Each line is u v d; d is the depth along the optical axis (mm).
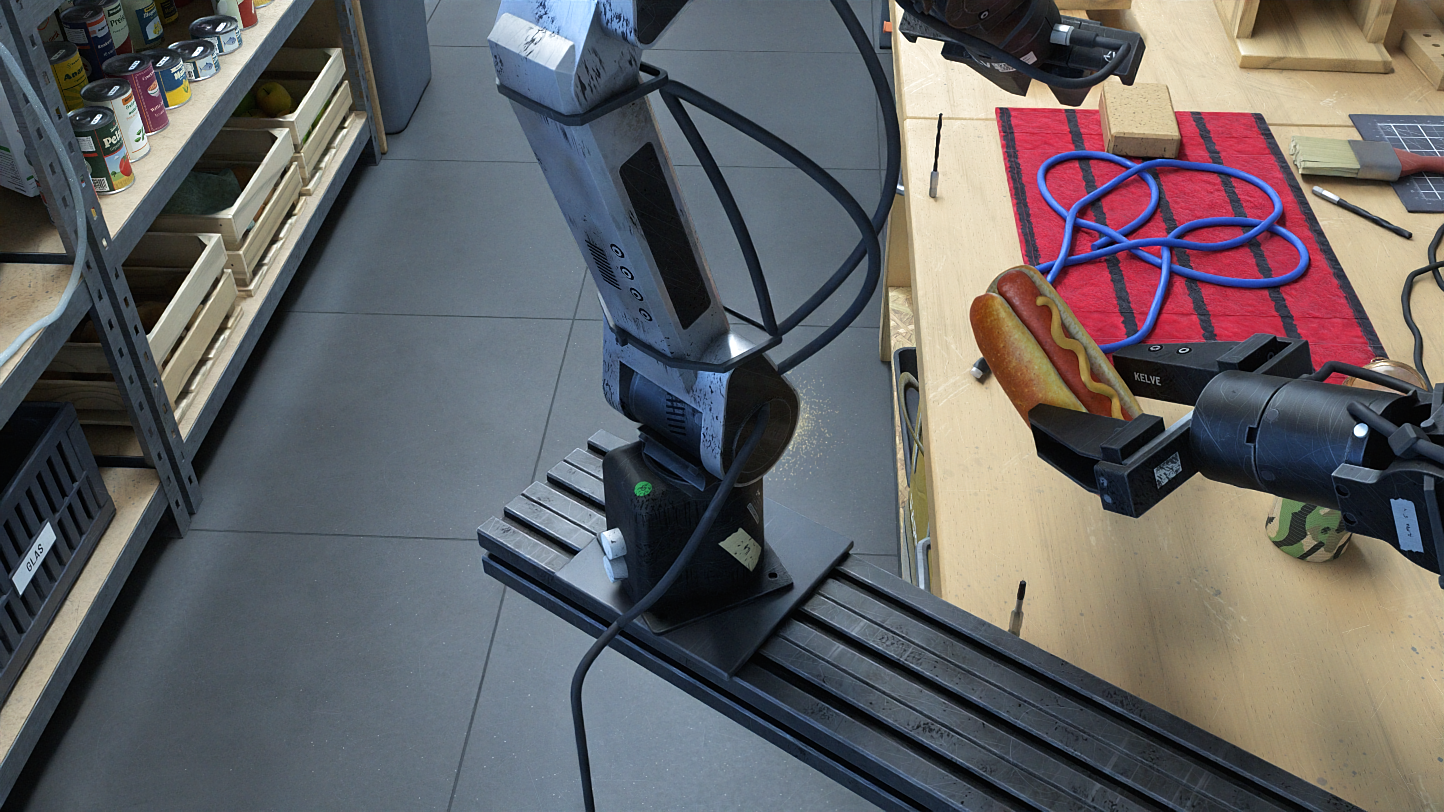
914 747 719
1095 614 834
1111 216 1182
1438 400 591
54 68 2115
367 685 1936
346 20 2904
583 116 537
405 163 3096
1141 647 814
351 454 2322
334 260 2788
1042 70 829
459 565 2117
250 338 2414
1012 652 759
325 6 2902
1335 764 748
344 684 1938
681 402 702
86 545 1951
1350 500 596
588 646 1988
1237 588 850
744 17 3696
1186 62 1423
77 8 2214
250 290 2470
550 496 861
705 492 731
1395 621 827
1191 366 727
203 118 2206
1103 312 1071
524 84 546
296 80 2949
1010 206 1204
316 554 2139
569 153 564
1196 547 877
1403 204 1198
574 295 2682
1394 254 1139
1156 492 663
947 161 1267
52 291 1826
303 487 2259
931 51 1450
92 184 1955
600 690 1925
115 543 1993
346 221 2905
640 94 548
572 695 746
